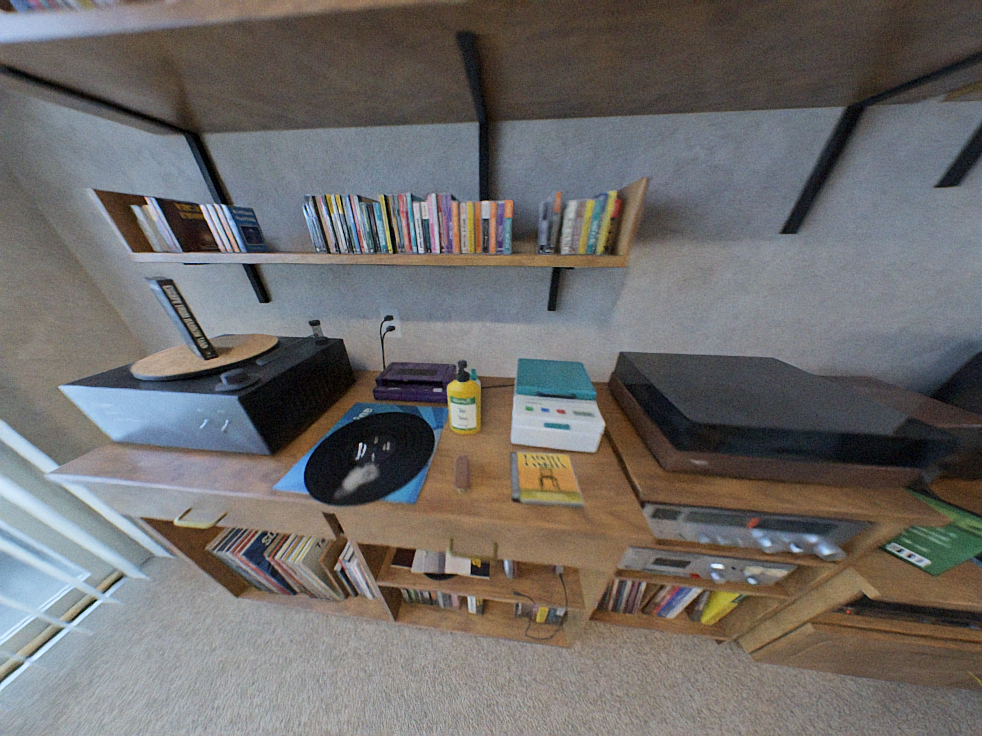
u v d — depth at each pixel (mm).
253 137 662
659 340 821
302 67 414
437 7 309
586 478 528
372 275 811
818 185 579
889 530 509
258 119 588
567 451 597
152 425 553
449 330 880
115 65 411
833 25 333
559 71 422
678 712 755
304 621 935
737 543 596
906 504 477
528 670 829
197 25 335
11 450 788
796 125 551
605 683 805
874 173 576
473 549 527
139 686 797
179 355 616
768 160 583
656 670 829
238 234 622
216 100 511
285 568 816
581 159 616
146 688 793
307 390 653
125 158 717
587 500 483
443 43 364
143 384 525
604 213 525
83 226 829
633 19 325
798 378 725
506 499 484
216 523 540
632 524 441
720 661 848
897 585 552
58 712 752
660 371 875
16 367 789
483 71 423
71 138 706
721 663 844
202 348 578
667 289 742
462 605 911
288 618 942
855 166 573
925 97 494
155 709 758
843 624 657
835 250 654
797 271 686
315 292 861
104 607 970
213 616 947
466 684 802
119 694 783
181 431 553
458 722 738
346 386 815
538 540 483
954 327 714
